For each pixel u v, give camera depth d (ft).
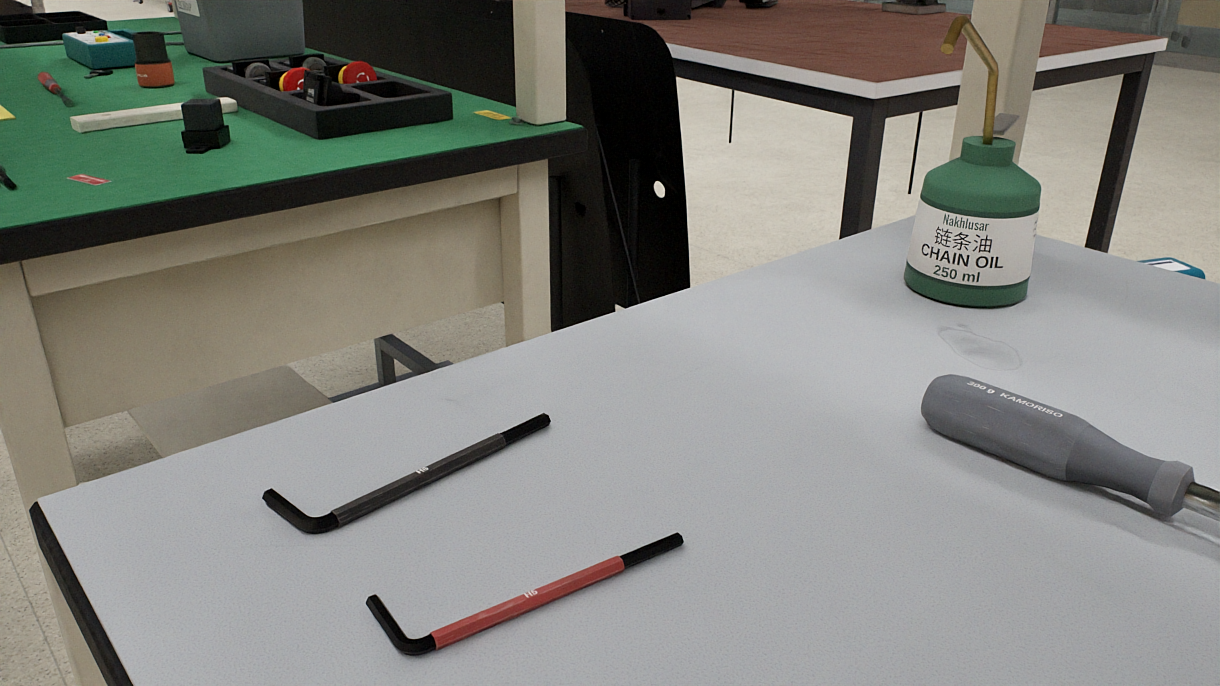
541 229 3.462
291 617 1.179
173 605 1.197
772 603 1.209
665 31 5.403
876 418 1.633
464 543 1.314
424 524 1.352
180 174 2.729
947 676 1.099
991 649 1.138
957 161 2.061
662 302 2.083
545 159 3.259
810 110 16.313
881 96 4.066
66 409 2.747
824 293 2.137
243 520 1.358
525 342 1.895
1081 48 4.941
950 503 1.409
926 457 1.522
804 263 2.307
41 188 2.593
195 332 2.914
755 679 1.092
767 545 1.315
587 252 4.281
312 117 3.089
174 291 2.833
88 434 6.545
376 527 1.345
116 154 2.925
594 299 4.389
